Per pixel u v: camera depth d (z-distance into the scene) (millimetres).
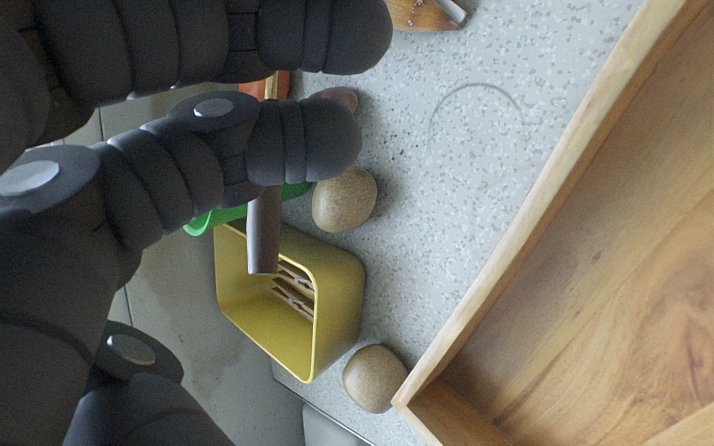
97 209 55
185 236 337
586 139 122
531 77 177
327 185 234
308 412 404
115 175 58
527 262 184
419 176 237
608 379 163
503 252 152
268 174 78
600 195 155
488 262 158
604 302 160
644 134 140
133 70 52
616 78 113
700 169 130
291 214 342
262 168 76
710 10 123
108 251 55
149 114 301
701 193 131
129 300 304
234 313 348
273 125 74
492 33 187
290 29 64
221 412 379
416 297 254
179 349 340
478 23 191
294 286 353
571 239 167
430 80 219
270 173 78
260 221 170
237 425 396
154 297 319
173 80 59
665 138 135
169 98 312
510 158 193
